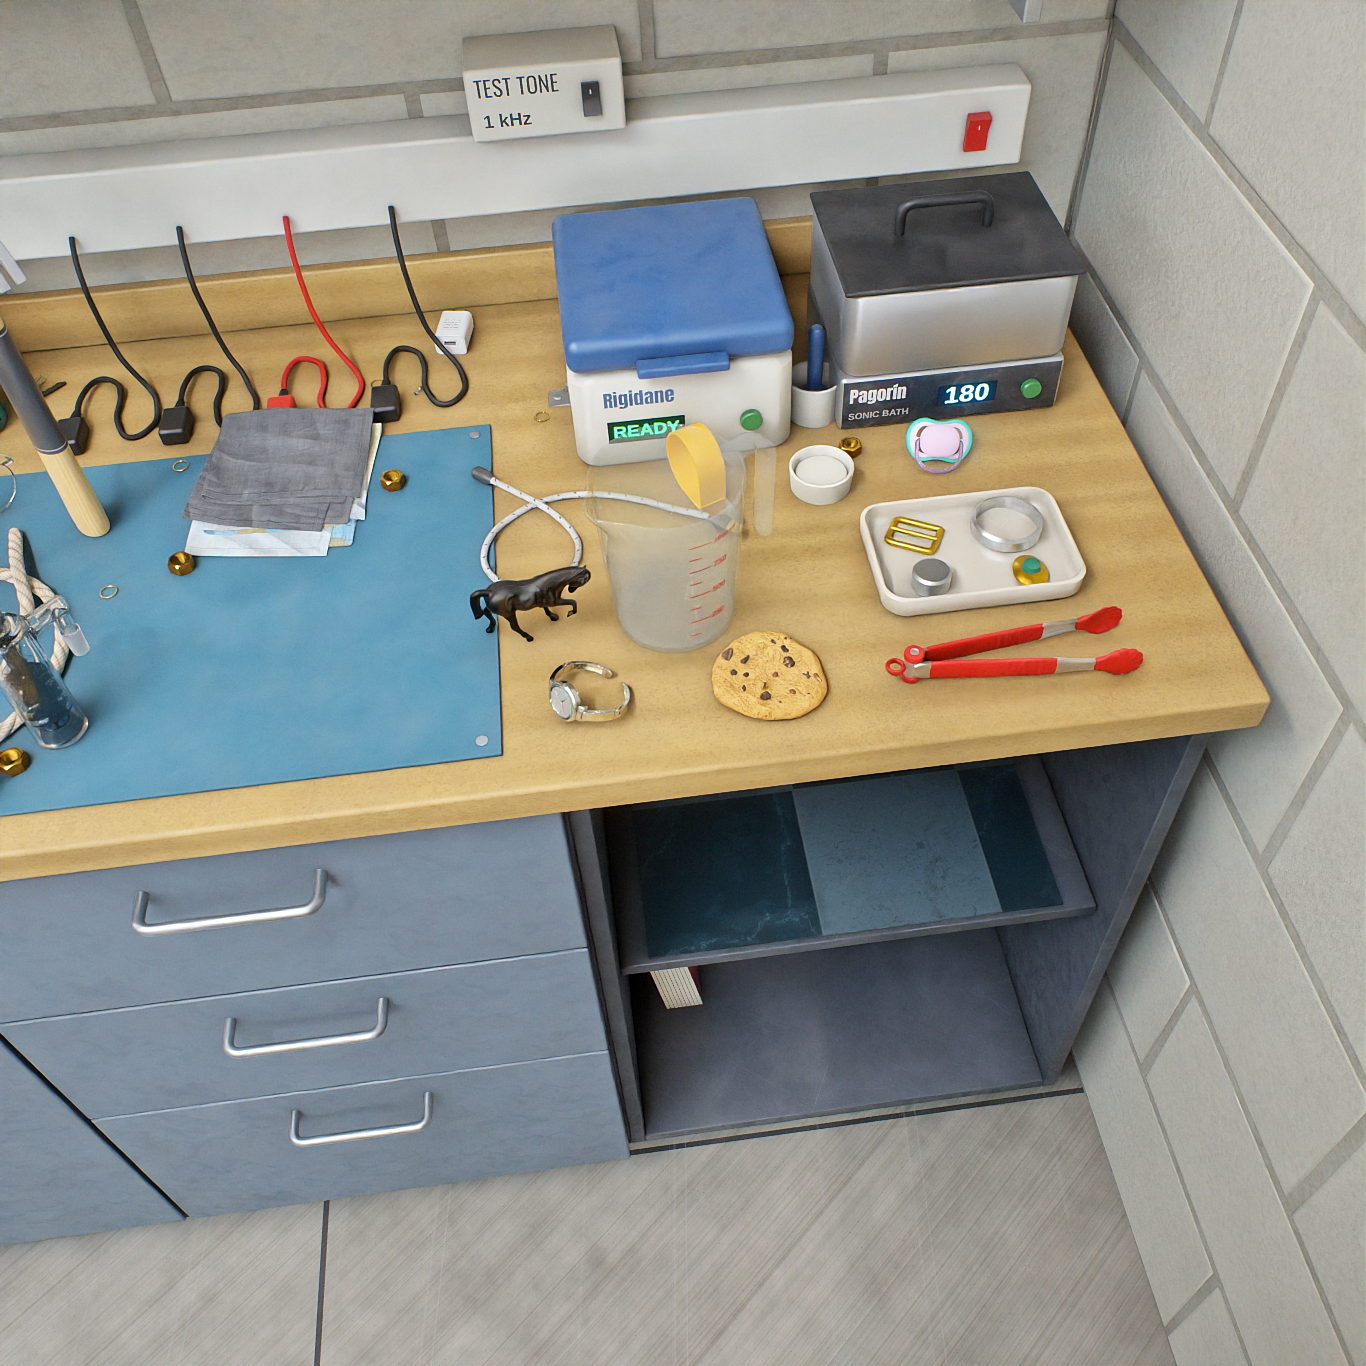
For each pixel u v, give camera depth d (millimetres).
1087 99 1290
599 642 1042
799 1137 1679
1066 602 1053
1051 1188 1626
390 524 1138
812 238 1215
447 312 1313
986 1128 1678
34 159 1185
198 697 1015
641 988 1706
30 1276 1599
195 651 1047
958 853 1380
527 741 979
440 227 1307
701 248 1167
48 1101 1263
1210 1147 1321
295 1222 1631
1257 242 1022
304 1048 1163
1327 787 1014
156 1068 1239
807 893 1354
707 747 969
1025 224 1150
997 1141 1667
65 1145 1344
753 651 1016
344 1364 1522
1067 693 991
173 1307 1570
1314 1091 1093
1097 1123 1665
